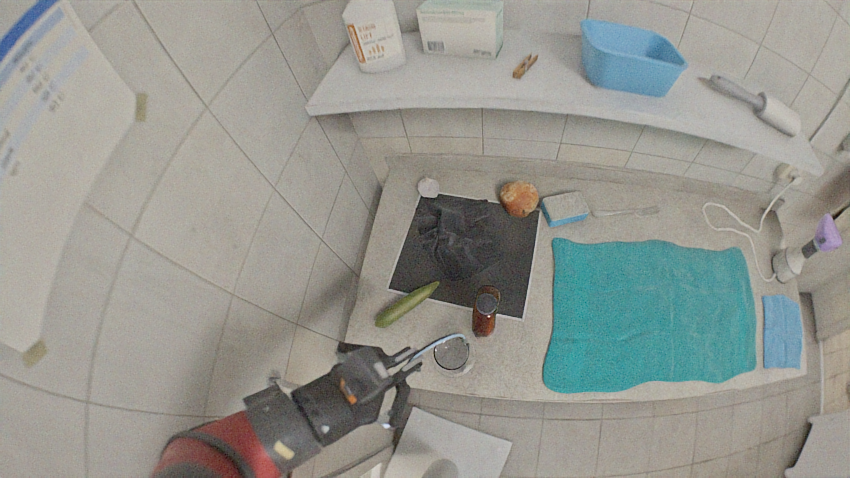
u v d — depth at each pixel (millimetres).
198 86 290
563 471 1134
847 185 391
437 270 728
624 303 627
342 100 418
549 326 639
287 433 238
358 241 868
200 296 341
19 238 84
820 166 263
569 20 426
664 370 540
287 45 445
